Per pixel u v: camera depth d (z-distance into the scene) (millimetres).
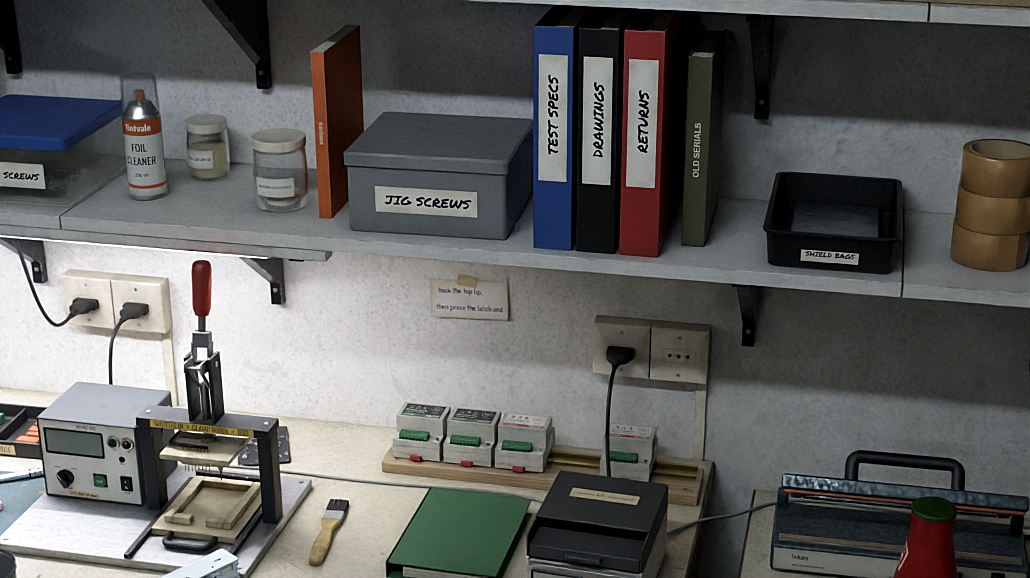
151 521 2182
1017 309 2198
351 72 2181
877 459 2138
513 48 2217
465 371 2426
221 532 2149
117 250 2482
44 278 2513
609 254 2019
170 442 2157
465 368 2424
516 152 2071
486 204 2049
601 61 1927
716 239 2069
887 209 2151
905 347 2255
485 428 2331
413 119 2195
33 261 2491
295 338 2470
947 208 2167
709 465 2374
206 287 2100
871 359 2273
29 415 2503
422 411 2367
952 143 2132
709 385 2345
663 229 2040
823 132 2165
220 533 2147
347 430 2480
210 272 2101
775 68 2147
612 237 2010
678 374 2315
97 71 2373
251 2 2212
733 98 2175
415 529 2154
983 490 2311
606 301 2331
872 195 2151
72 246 2497
